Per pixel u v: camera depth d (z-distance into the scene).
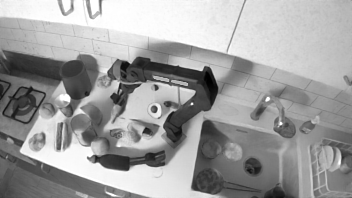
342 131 1.155
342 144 1.100
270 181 1.138
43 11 0.532
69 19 0.545
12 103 1.042
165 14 0.489
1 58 1.225
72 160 0.885
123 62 0.775
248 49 0.518
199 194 0.872
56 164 0.862
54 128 0.960
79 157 0.898
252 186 1.113
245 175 1.148
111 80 1.147
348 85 0.475
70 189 1.587
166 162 0.940
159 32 0.535
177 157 0.960
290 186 1.036
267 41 0.485
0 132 0.954
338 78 0.508
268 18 0.437
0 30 1.057
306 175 0.965
